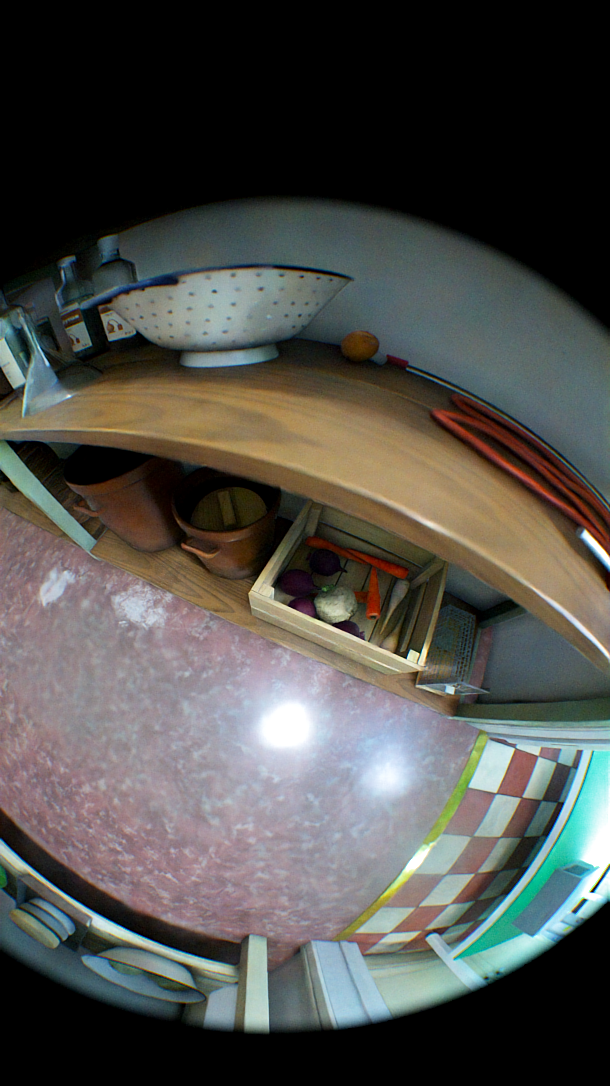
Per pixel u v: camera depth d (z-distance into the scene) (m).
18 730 0.537
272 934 0.350
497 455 0.130
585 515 0.131
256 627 0.597
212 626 0.666
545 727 0.324
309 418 0.138
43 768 0.509
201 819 0.506
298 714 0.603
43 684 0.593
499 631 0.646
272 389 0.153
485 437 0.153
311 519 0.567
